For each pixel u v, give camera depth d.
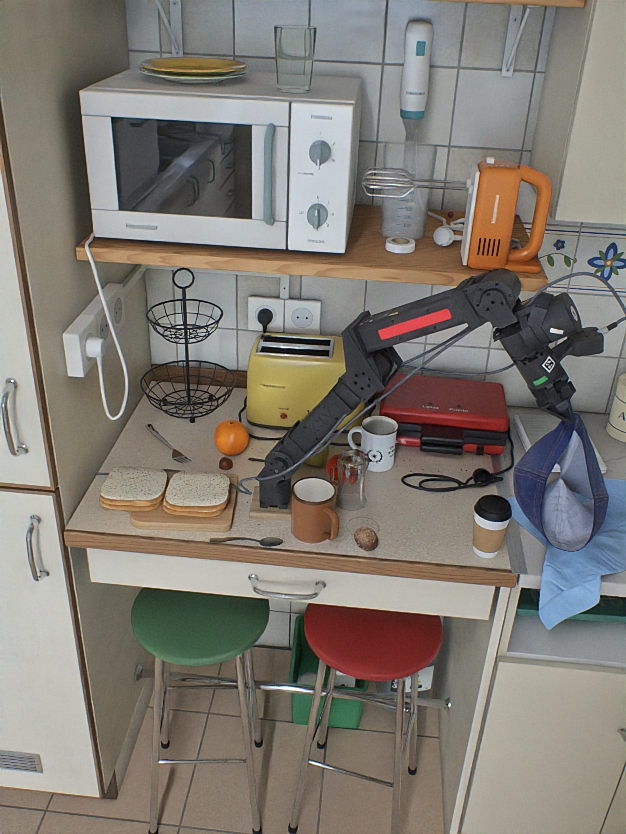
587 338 1.186
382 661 1.582
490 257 1.356
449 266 1.390
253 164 1.321
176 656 1.580
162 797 1.982
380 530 1.495
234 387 1.961
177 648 1.594
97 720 1.763
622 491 1.634
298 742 2.135
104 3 1.454
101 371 1.457
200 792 1.997
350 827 1.932
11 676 1.672
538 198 1.332
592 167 1.320
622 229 1.696
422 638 1.640
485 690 1.596
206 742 2.124
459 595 1.470
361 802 1.990
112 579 1.535
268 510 1.511
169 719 2.183
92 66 1.421
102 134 1.320
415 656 1.599
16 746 1.789
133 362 1.815
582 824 1.764
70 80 1.328
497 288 1.155
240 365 1.948
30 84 1.182
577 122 1.287
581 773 1.680
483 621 1.613
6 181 1.136
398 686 1.629
